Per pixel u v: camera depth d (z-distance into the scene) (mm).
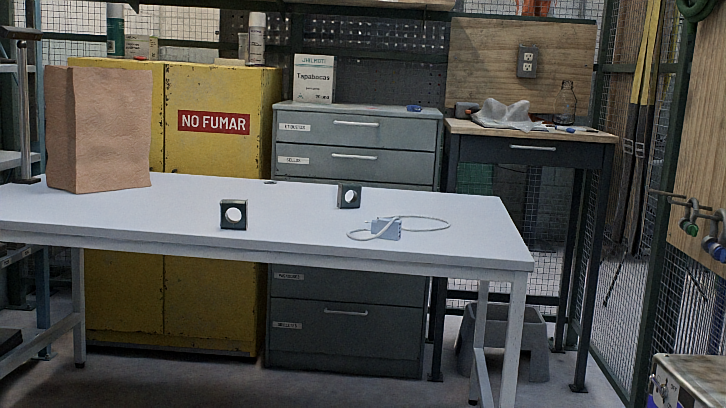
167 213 1861
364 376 2705
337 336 2670
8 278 3191
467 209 2155
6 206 1832
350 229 1803
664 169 2105
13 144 3060
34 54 2461
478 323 2461
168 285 2679
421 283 2613
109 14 2636
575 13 4793
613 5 2824
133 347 2762
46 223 1683
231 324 2697
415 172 2534
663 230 2111
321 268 2621
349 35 2966
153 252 1683
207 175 2589
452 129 2496
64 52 3576
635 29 2626
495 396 2602
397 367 2712
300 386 2590
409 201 2229
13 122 3044
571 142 2510
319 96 2750
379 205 2137
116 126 2088
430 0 2578
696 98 1849
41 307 2654
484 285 2433
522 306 1630
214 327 2703
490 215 2085
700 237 1769
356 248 1628
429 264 1630
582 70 2875
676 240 1916
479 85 2907
